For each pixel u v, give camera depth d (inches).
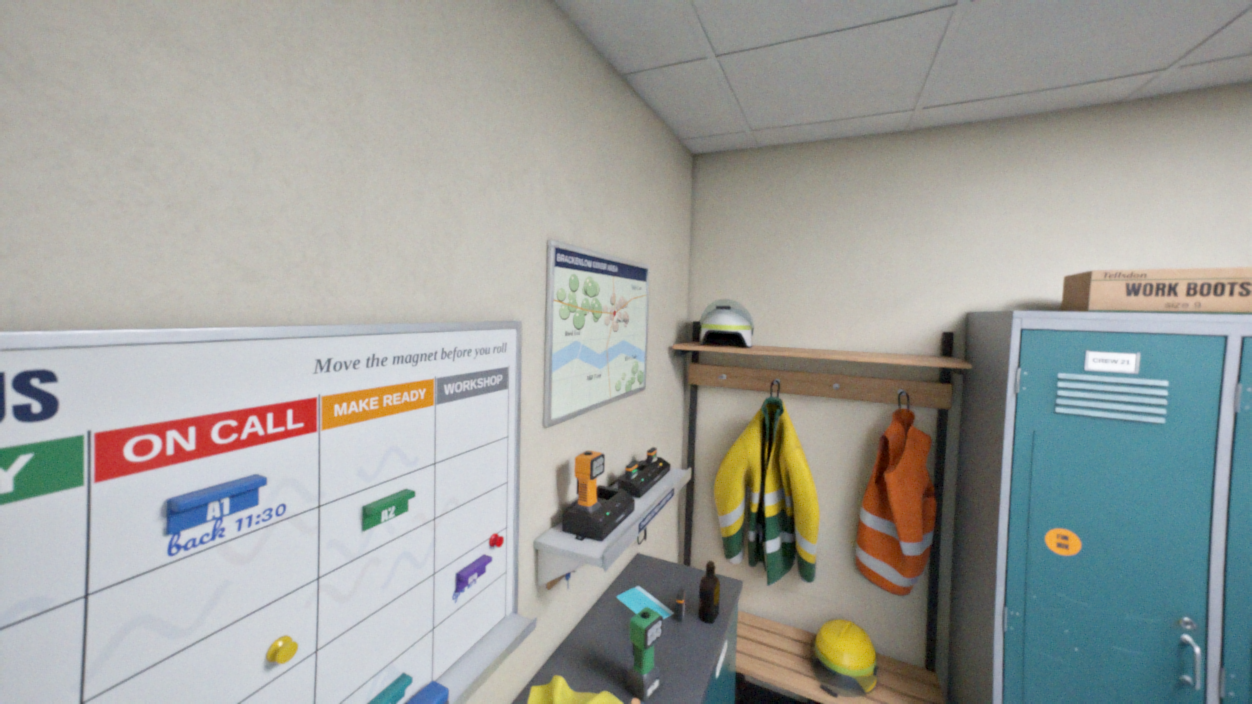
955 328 70.95
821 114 67.60
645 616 44.87
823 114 67.58
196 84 20.65
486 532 38.28
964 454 67.99
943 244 71.18
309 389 24.77
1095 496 50.25
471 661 36.17
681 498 90.40
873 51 51.26
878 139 74.25
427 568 32.77
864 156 75.16
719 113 68.39
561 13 45.45
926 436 68.07
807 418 80.28
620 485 57.32
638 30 48.54
